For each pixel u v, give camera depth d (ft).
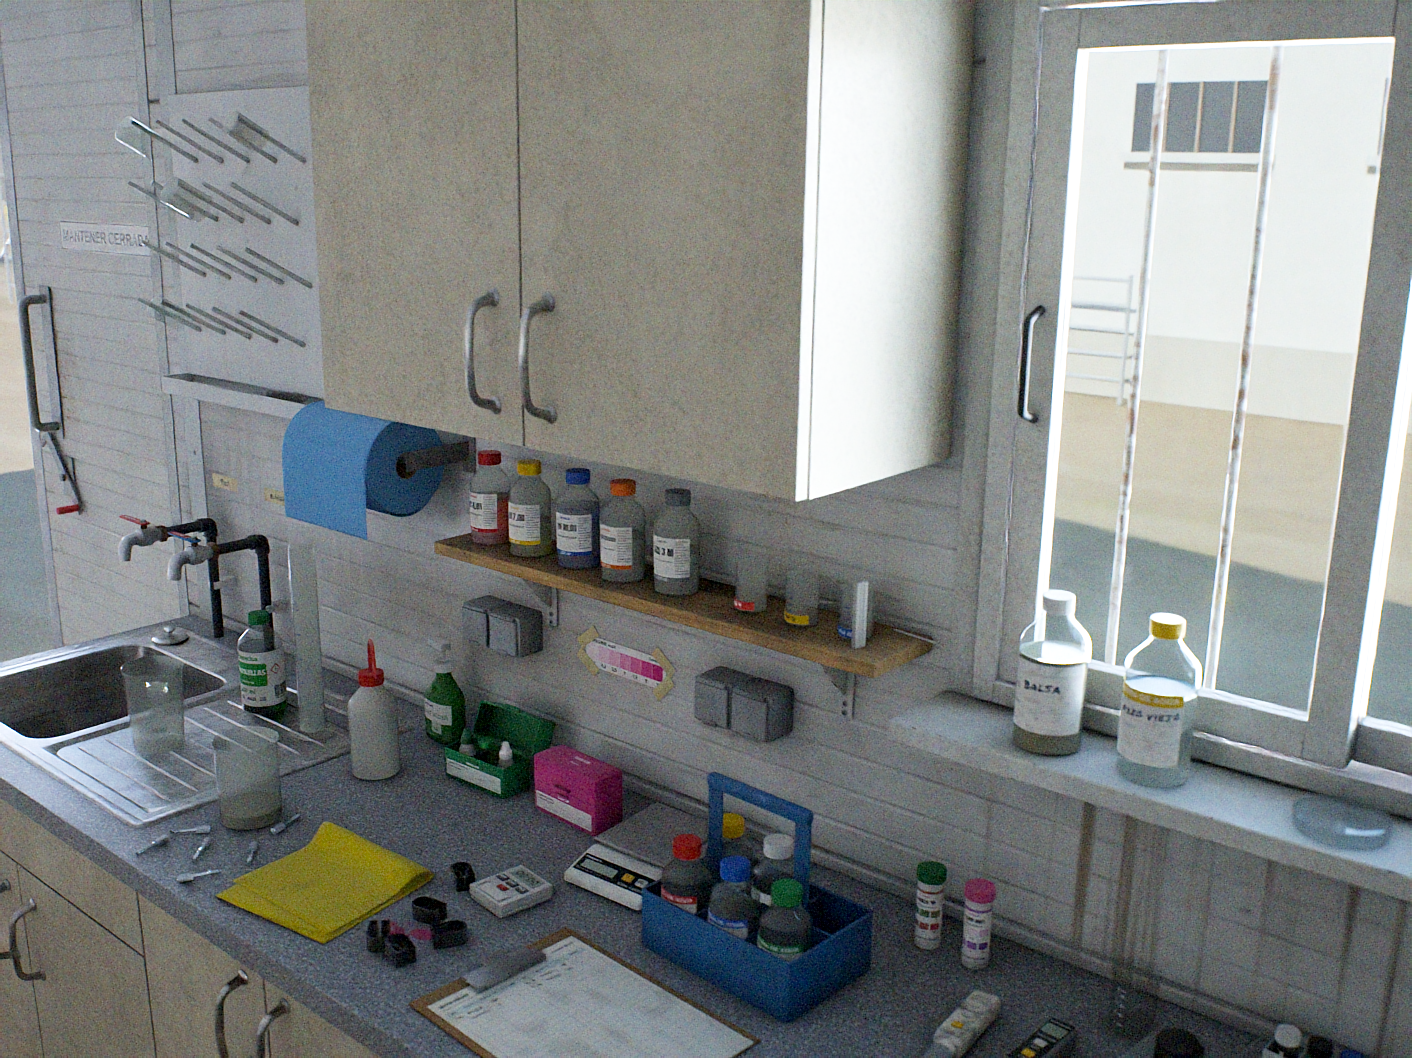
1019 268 4.848
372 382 5.846
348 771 6.888
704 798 6.418
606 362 4.926
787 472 4.487
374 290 5.721
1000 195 4.878
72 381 10.319
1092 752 4.837
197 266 8.342
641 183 4.662
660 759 6.563
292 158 7.507
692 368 4.668
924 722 5.088
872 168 4.483
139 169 9.122
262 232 7.823
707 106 4.420
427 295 5.503
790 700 5.934
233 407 8.453
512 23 4.916
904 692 5.562
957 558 5.276
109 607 10.612
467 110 5.153
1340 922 4.566
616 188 4.740
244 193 7.297
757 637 5.453
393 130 5.453
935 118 4.723
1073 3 4.539
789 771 6.048
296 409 7.590
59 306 10.237
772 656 5.984
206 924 5.550
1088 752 4.837
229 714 7.612
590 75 4.721
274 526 8.397
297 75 7.417
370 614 7.903
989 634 5.208
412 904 5.524
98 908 6.530
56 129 9.776
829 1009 4.975
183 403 8.828
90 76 9.327
